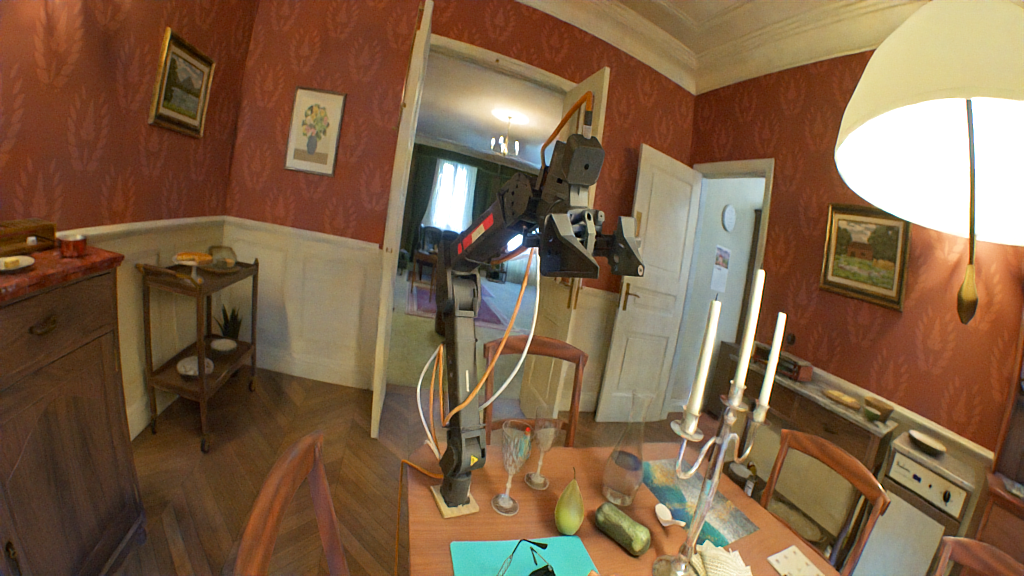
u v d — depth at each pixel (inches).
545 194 19.57
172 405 63.63
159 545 33.61
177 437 55.89
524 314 277.12
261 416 76.69
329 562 20.50
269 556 11.87
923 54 4.85
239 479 55.46
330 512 20.30
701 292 140.13
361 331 106.15
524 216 21.59
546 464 36.21
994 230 6.11
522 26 105.35
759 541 25.80
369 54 94.93
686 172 119.12
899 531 30.41
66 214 28.06
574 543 25.58
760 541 25.78
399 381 120.38
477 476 32.00
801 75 75.58
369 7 92.39
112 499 25.82
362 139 98.45
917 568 24.27
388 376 121.67
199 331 54.29
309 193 96.44
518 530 26.28
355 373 106.87
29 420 13.15
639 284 119.71
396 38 96.24
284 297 98.43
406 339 162.41
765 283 90.13
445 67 182.44
